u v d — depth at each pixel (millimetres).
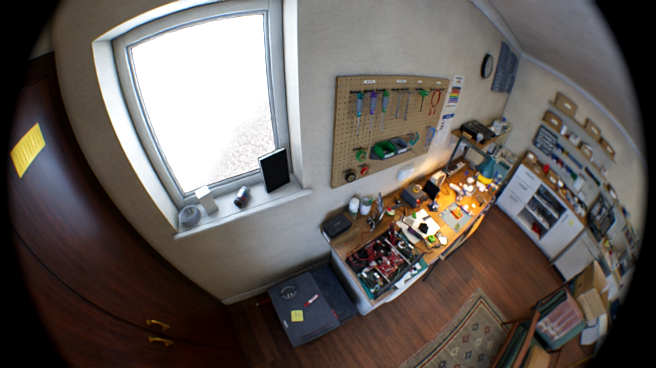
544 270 1371
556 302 542
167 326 468
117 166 436
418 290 1570
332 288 1284
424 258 1095
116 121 384
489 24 900
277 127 904
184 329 611
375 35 662
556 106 1214
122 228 497
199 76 600
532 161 1736
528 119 1828
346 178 1026
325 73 684
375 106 807
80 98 222
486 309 1269
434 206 1374
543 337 506
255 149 943
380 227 1290
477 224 1247
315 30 556
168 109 599
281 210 1029
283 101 834
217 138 801
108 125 350
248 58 661
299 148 873
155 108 561
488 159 1031
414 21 681
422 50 816
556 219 1400
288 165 1075
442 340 1146
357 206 1240
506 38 1126
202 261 949
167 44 446
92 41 158
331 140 909
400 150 1049
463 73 1108
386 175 1354
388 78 811
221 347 855
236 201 872
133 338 265
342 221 1155
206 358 612
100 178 400
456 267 1712
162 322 483
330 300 1213
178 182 802
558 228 1318
